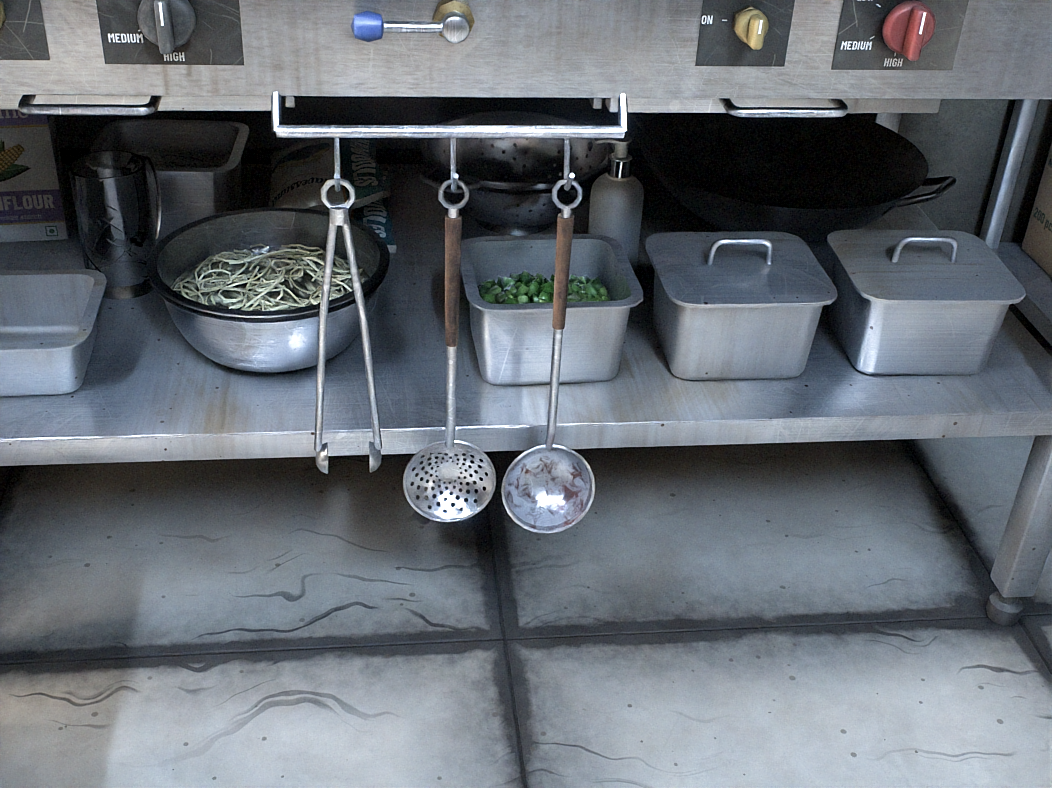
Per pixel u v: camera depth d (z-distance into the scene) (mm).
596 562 1516
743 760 1270
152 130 1570
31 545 1495
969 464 1724
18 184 1459
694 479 1666
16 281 1297
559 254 1058
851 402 1284
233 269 1322
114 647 1361
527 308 1212
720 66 1028
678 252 1319
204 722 1280
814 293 1256
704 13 1002
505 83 1015
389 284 1450
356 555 1506
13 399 1219
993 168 1881
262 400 1237
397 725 1288
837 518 1609
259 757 1245
